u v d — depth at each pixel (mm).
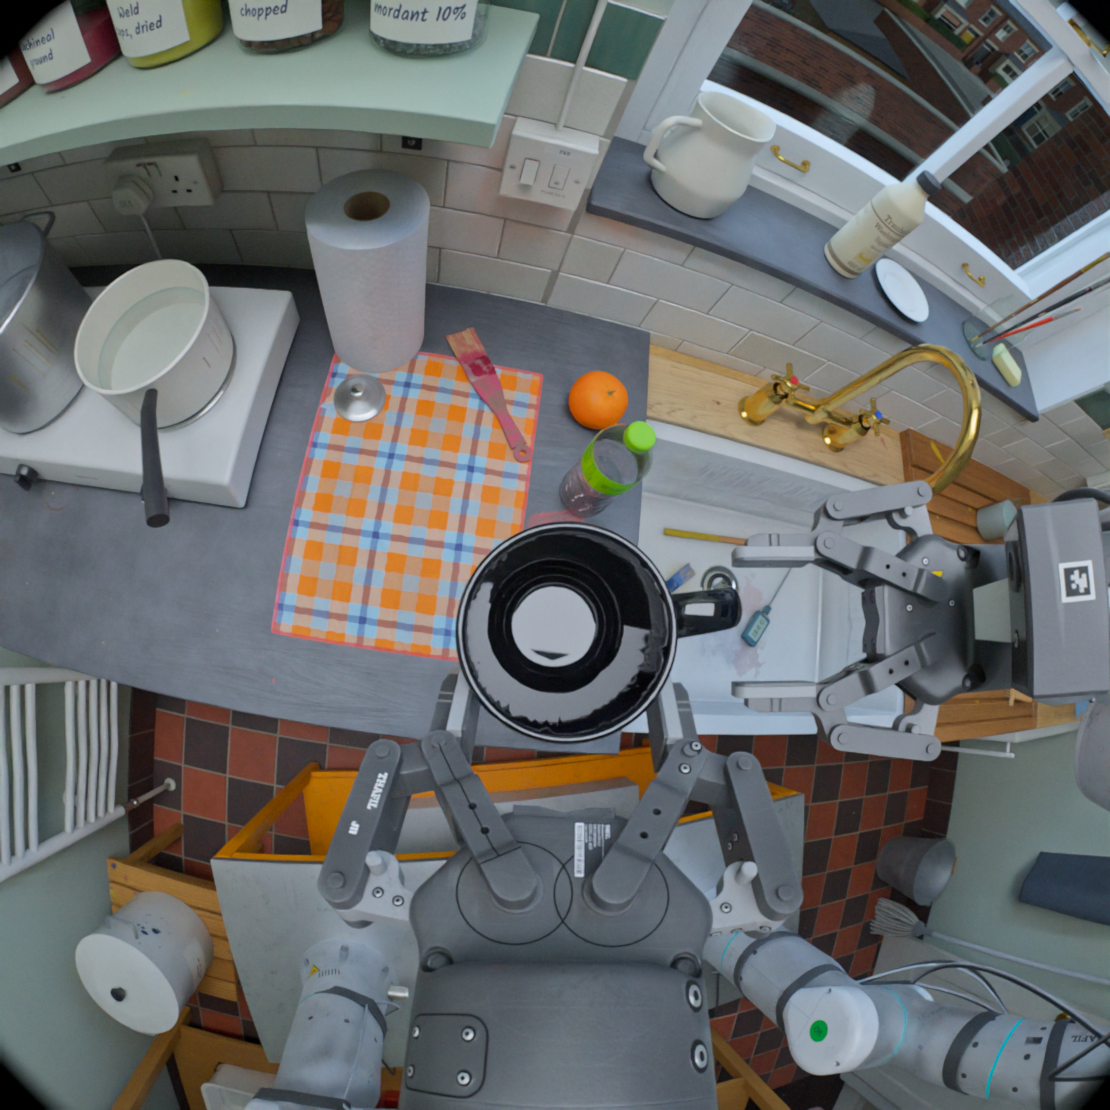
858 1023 369
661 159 462
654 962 105
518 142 388
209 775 1212
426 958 105
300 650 545
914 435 859
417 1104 64
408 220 412
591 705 218
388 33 204
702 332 714
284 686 534
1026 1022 254
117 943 575
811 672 1020
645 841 131
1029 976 1002
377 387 606
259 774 1256
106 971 541
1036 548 128
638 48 298
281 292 526
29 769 562
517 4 261
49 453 421
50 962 523
